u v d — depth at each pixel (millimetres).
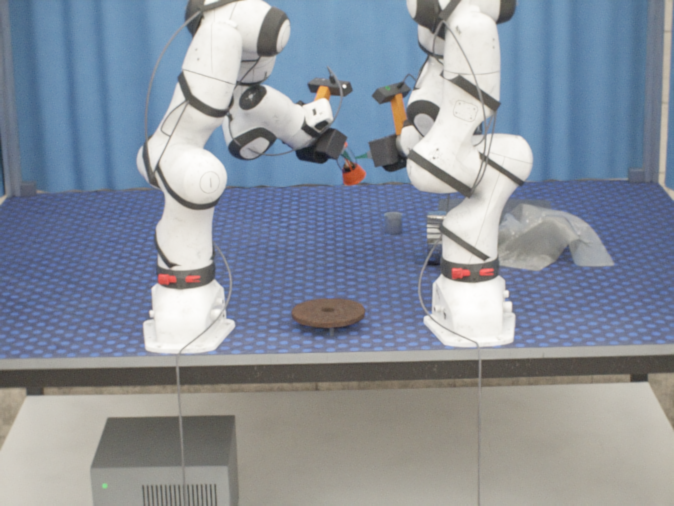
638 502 3629
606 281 3379
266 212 3979
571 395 4279
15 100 4139
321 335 3081
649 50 4093
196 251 3045
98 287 3403
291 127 3391
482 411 4183
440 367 3012
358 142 4223
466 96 2951
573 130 4206
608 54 4148
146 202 4099
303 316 3084
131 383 3011
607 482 3739
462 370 3014
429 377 3018
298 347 3017
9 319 3205
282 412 4202
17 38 4120
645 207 3960
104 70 4139
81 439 4044
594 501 3641
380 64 4154
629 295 3284
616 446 3942
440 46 3159
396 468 3843
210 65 2972
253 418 4165
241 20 3041
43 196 4182
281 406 4243
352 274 3461
